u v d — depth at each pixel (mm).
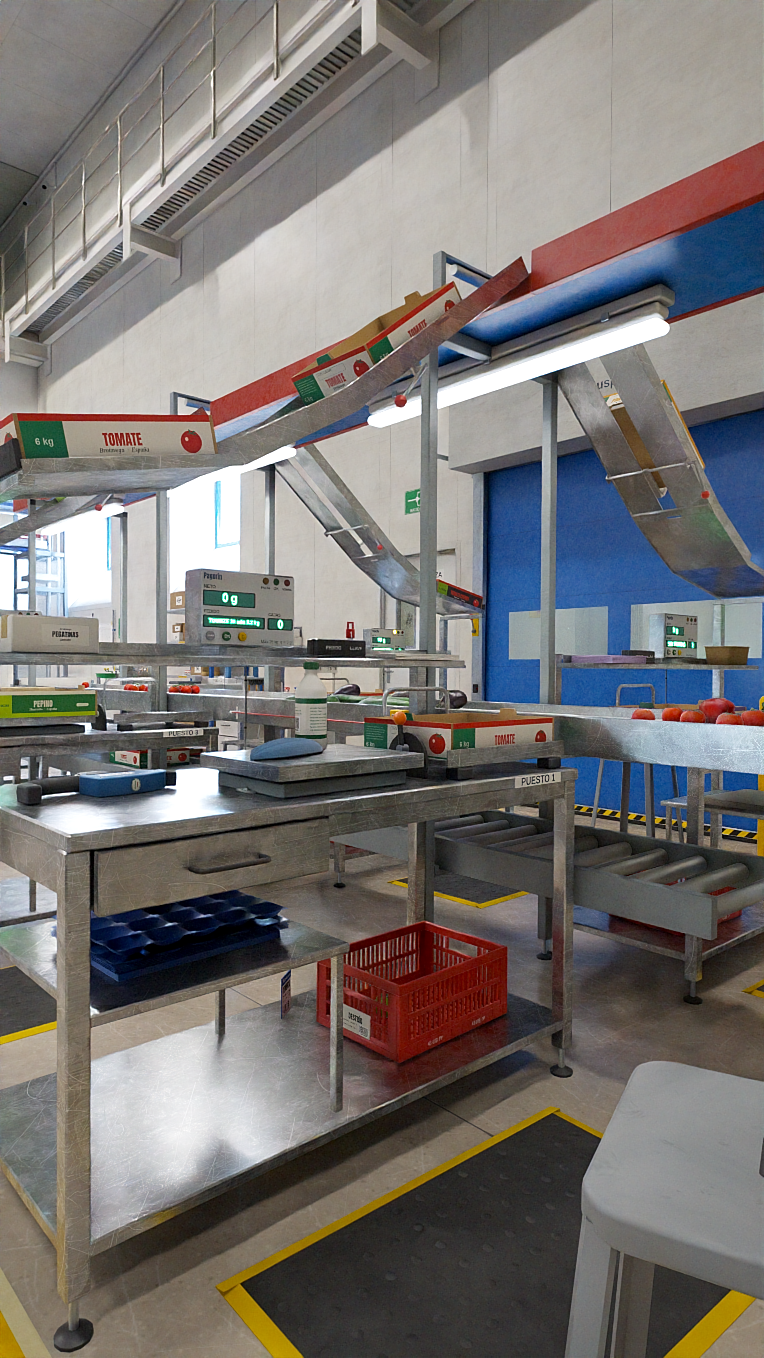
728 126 5121
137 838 1303
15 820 1409
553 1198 1608
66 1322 1295
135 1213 1345
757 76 4984
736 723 1941
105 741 3134
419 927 2318
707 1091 781
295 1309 1325
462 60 6796
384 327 2368
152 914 1672
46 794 1576
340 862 3915
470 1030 2036
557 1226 1527
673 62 5393
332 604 8152
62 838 1246
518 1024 2072
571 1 5987
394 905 3622
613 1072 2131
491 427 6067
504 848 2580
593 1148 1777
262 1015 2115
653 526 3314
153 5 10441
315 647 2112
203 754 1750
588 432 3084
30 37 10986
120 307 11804
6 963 2884
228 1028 2038
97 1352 1250
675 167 5388
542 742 2068
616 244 2111
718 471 5134
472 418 6208
